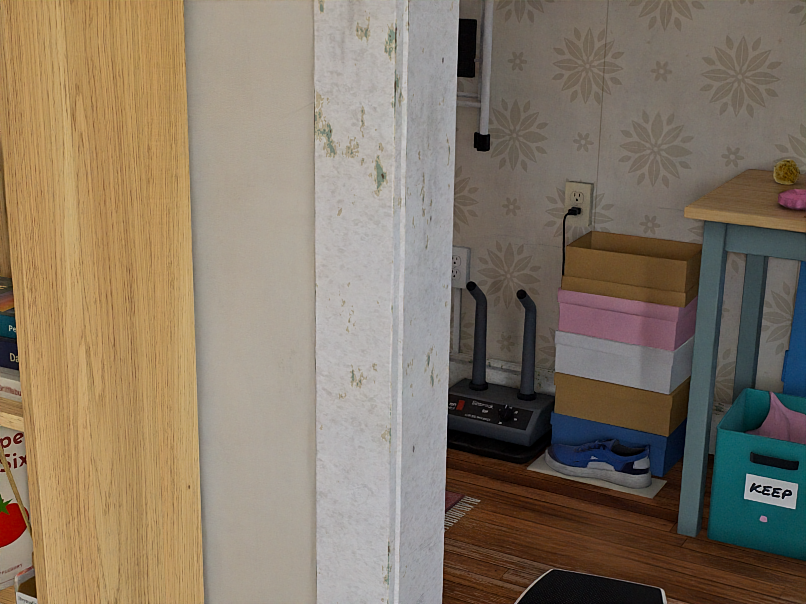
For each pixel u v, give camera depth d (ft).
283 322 5.231
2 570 5.655
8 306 5.040
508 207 11.228
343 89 4.740
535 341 10.959
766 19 9.739
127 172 4.858
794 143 9.868
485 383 11.288
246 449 5.507
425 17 4.704
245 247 5.231
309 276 5.107
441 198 5.056
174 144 5.079
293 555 5.526
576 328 10.383
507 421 10.841
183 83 5.069
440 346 5.264
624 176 10.623
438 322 5.211
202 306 5.426
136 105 4.843
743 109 9.997
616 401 10.358
